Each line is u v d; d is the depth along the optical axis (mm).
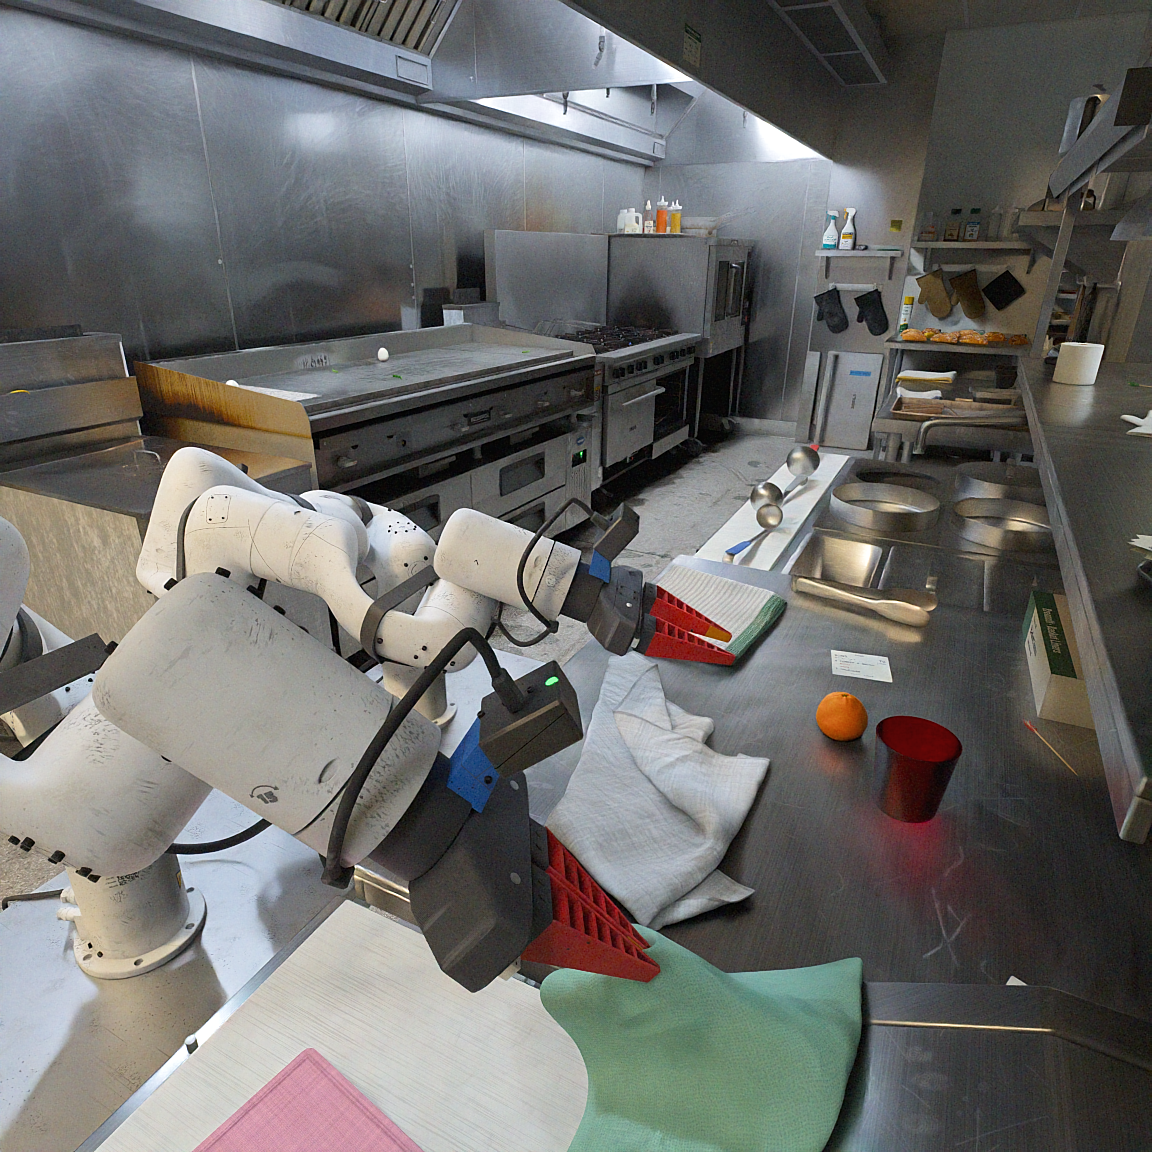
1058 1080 351
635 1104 433
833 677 1016
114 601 1907
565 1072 525
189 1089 512
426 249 3975
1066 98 4861
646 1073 435
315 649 332
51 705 672
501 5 3274
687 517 4465
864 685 998
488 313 4233
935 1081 375
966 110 5110
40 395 2111
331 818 317
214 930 822
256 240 3049
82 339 2219
